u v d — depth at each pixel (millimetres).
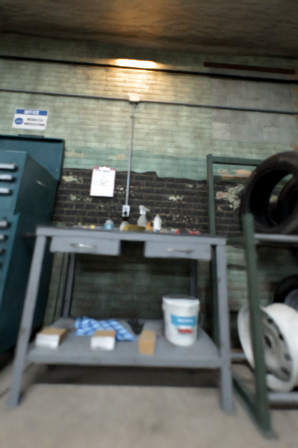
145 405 793
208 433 683
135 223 1489
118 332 1063
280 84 1886
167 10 1566
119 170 1588
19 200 1019
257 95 1841
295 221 945
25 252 1030
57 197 1507
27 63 1795
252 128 1750
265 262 1468
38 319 1212
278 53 1922
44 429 667
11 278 928
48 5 1574
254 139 1724
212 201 1365
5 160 1040
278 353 913
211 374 1022
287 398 780
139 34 1801
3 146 1537
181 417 744
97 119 1691
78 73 1798
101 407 772
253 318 792
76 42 1885
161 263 1432
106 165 1592
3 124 1636
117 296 1359
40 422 693
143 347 867
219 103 1798
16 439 628
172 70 1815
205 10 1548
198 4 1507
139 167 1602
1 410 734
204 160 1647
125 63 1853
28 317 831
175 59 1894
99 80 1793
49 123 1658
